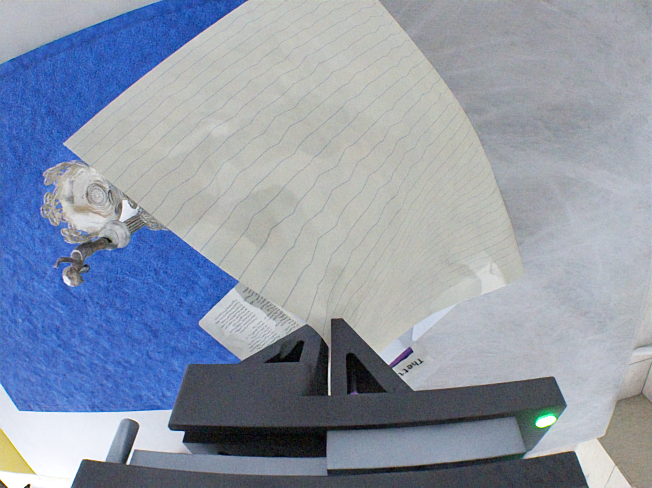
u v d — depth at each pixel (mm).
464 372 373
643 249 312
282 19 169
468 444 63
